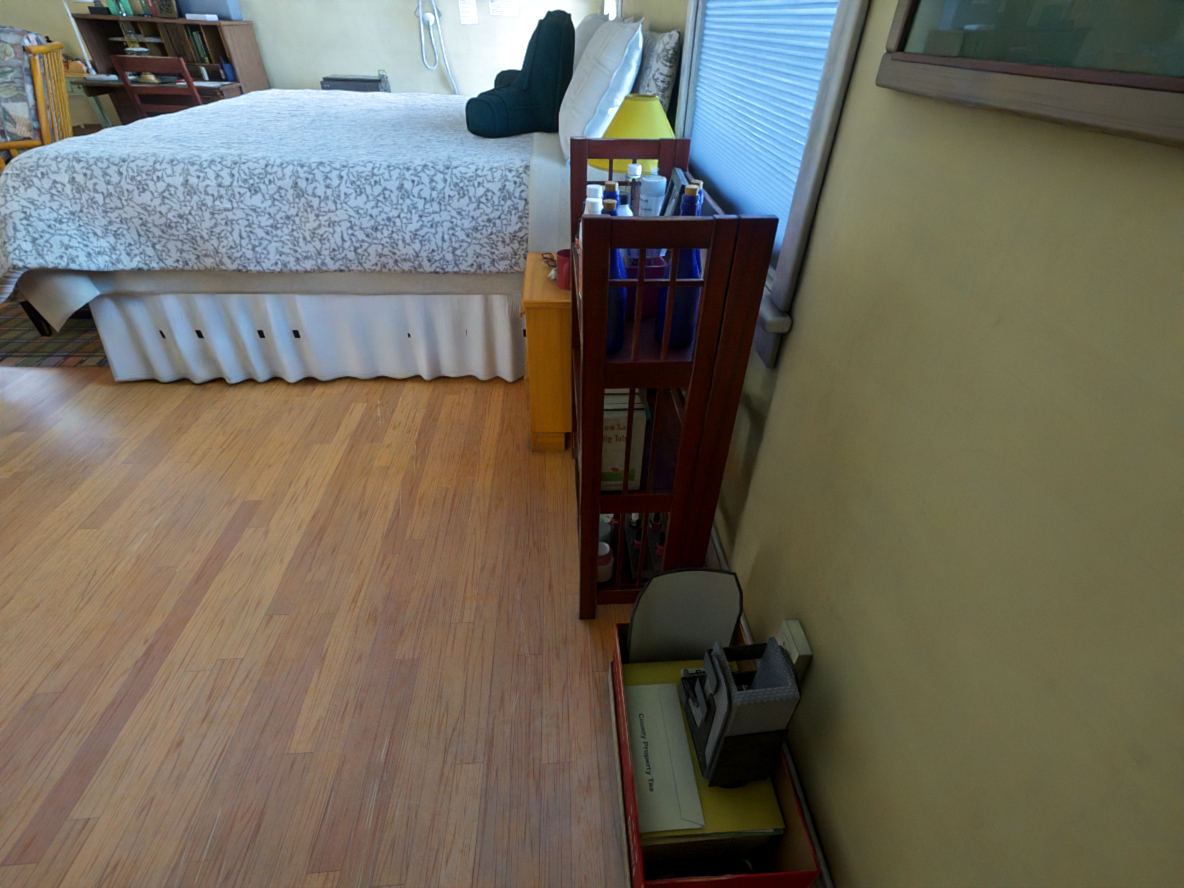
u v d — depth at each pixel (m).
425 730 1.157
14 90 2.992
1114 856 0.422
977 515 0.542
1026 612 0.489
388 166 1.796
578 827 1.026
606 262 0.830
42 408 2.043
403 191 1.797
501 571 1.489
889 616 0.690
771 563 1.072
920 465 0.625
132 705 1.191
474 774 1.093
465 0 4.178
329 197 1.785
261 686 1.227
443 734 1.151
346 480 1.766
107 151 1.783
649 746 0.996
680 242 0.821
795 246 0.896
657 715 1.040
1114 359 0.409
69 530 1.579
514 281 2.029
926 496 0.616
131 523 1.603
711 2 1.489
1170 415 0.374
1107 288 0.414
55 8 4.097
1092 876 0.439
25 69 2.974
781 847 0.936
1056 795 0.467
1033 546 0.480
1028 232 0.480
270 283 1.985
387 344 2.145
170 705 1.192
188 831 1.014
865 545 0.740
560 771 1.100
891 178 0.670
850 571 0.780
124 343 2.097
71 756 1.112
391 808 1.045
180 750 1.121
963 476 0.560
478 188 1.807
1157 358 0.381
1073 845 0.454
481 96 2.146
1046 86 0.434
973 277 0.542
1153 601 0.387
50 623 1.344
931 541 0.609
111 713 1.178
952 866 0.594
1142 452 0.392
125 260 1.855
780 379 1.010
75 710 1.182
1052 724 0.468
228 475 1.774
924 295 0.613
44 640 1.309
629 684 1.091
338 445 1.908
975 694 0.552
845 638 0.799
